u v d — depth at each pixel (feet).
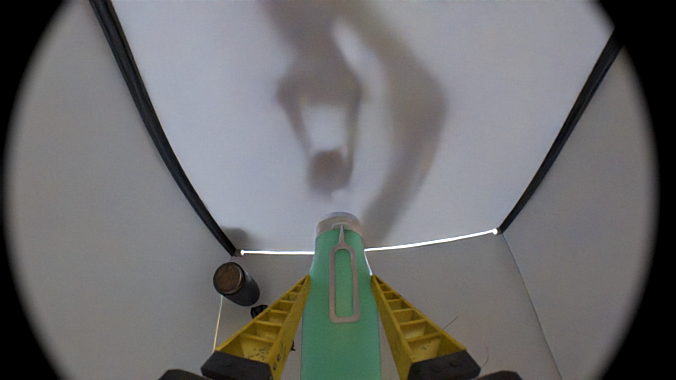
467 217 1.437
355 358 0.383
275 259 1.683
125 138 0.612
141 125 0.710
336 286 0.522
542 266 0.987
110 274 0.480
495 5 0.415
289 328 0.296
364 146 0.989
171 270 0.901
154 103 0.718
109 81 0.460
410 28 0.568
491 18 0.459
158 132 0.798
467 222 1.490
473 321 1.086
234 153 0.997
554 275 0.848
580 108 0.584
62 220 0.313
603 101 0.456
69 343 0.239
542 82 0.596
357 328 0.442
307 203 1.276
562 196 0.840
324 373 0.358
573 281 0.675
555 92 0.611
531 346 0.778
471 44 0.567
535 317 0.921
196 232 1.232
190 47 0.569
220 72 0.682
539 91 0.636
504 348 0.850
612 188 0.472
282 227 1.457
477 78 0.677
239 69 0.687
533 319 0.916
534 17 0.395
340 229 0.664
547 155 0.926
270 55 0.660
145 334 0.563
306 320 0.496
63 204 0.320
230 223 1.436
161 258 0.837
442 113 0.836
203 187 1.165
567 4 0.305
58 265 0.277
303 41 0.628
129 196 0.654
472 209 1.365
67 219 0.331
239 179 1.127
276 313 0.332
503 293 1.170
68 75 0.286
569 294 0.684
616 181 0.448
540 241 1.048
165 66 0.599
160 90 0.677
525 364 0.706
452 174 1.111
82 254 0.371
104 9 0.306
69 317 0.267
